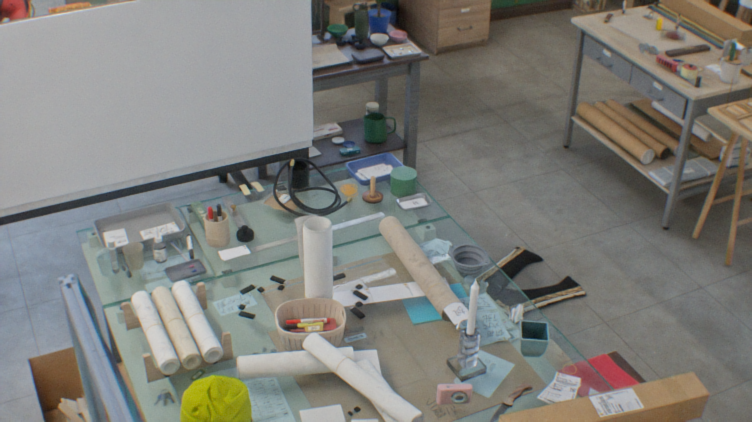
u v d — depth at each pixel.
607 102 5.467
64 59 3.131
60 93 3.188
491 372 2.898
